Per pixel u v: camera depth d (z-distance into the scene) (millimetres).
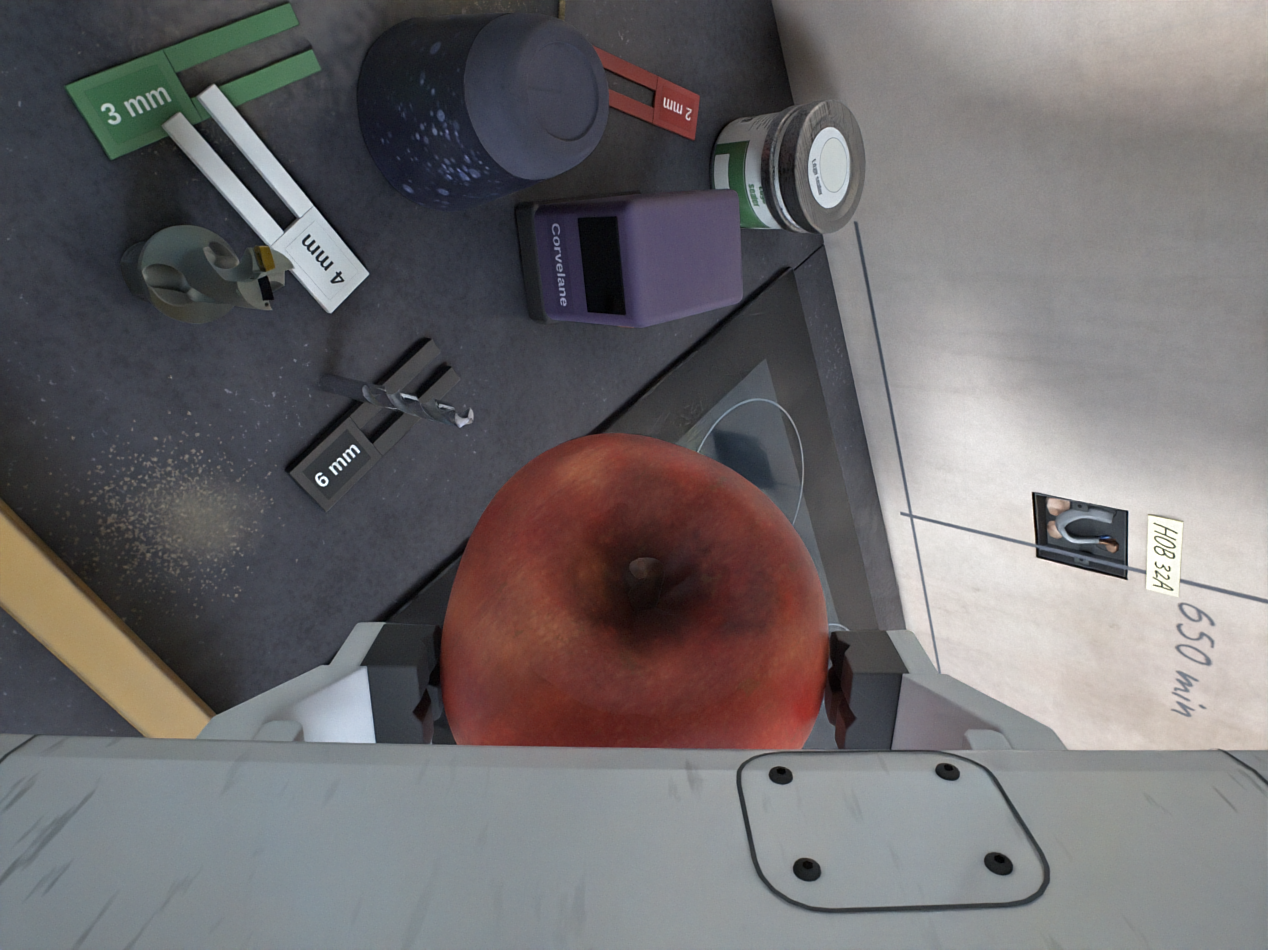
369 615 443
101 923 75
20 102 297
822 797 94
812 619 138
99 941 73
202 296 290
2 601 281
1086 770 99
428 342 429
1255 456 549
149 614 363
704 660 127
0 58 290
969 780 97
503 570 131
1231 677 675
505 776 96
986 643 854
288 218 373
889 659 140
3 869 80
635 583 141
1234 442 553
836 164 538
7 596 281
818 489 726
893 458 776
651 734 123
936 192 583
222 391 367
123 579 353
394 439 427
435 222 425
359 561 432
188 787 92
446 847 85
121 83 315
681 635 132
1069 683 809
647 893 81
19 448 317
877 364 718
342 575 427
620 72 487
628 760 100
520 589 128
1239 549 599
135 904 77
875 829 90
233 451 376
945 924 78
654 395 557
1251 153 447
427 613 462
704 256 436
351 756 99
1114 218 515
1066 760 102
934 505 779
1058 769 99
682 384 574
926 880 83
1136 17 443
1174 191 484
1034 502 724
